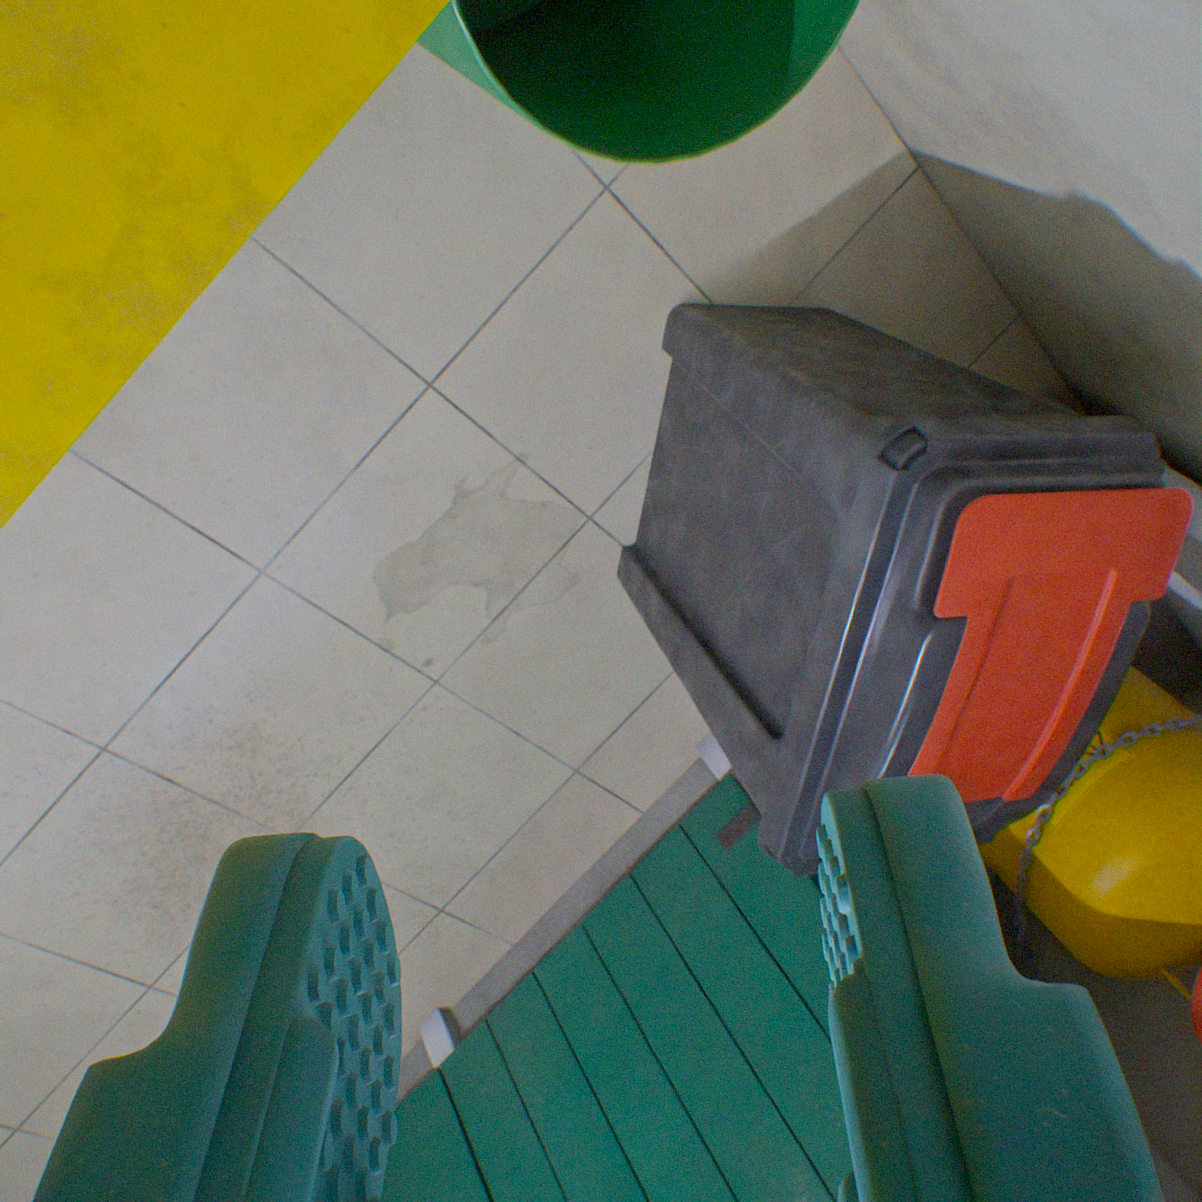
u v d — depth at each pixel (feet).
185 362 3.872
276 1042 0.305
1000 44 3.257
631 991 5.068
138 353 1.371
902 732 3.402
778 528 3.902
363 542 4.421
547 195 4.038
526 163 3.960
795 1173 4.295
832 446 3.524
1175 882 4.598
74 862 4.640
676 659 4.462
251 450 4.095
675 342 4.363
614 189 4.113
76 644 4.207
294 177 1.340
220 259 1.354
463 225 3.984
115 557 4.105
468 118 3.823
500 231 4.040
